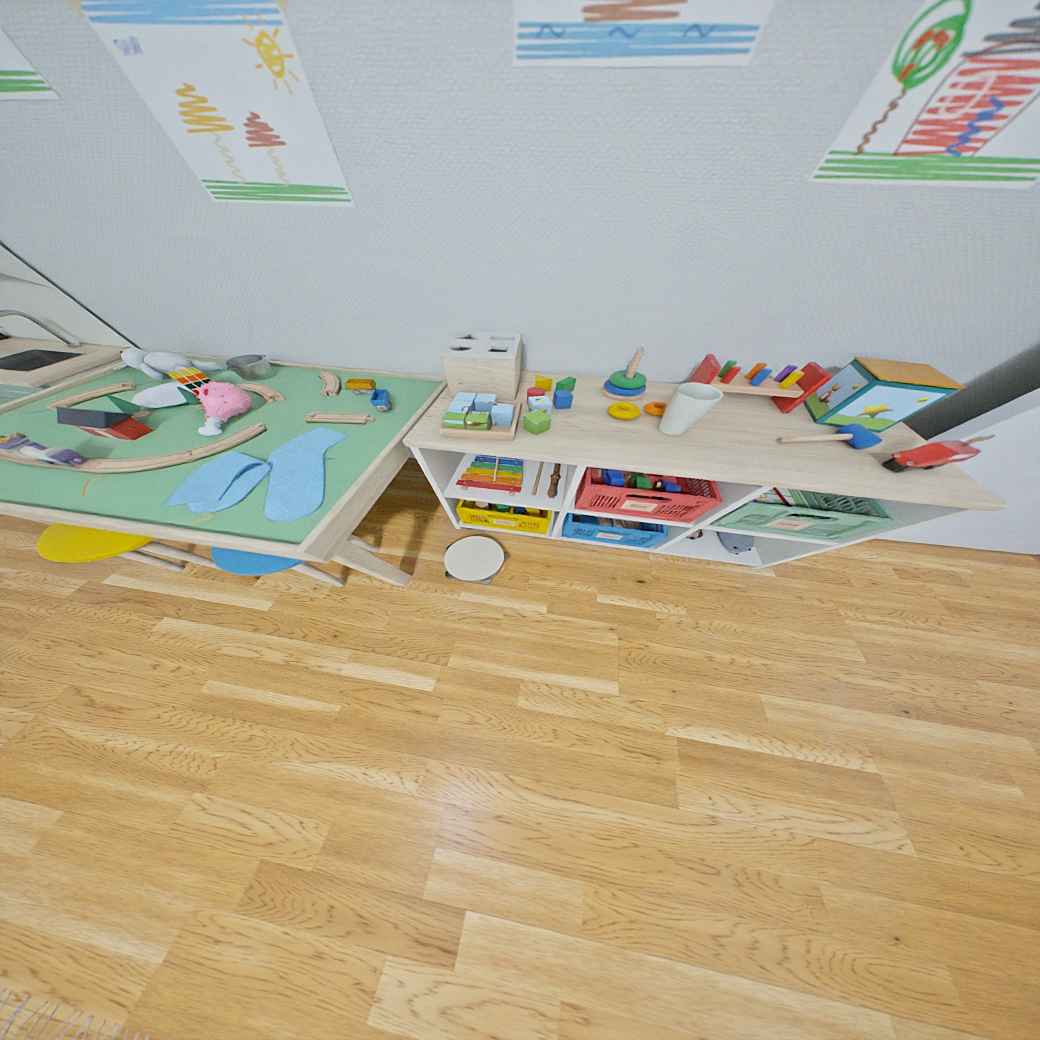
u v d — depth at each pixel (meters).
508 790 0.572
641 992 0.431
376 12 0.339
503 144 0.417
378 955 0.447
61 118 0.460
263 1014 0.413
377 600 0.828
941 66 0.318
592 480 0.791
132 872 0.495
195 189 0.518
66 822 0.531
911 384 0.494
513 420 0.551
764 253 0.483
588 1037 0.407
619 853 0.521
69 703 0.651
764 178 0.410
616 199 0.451
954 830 0.549
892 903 0.491
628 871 0.507
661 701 0.678
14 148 0.503
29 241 0.649
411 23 0.342
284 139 0.444
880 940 0.466
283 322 0.744
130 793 0.558
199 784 0.568
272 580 0.862
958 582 0.909
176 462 0.546
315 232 0.551
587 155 0.415
